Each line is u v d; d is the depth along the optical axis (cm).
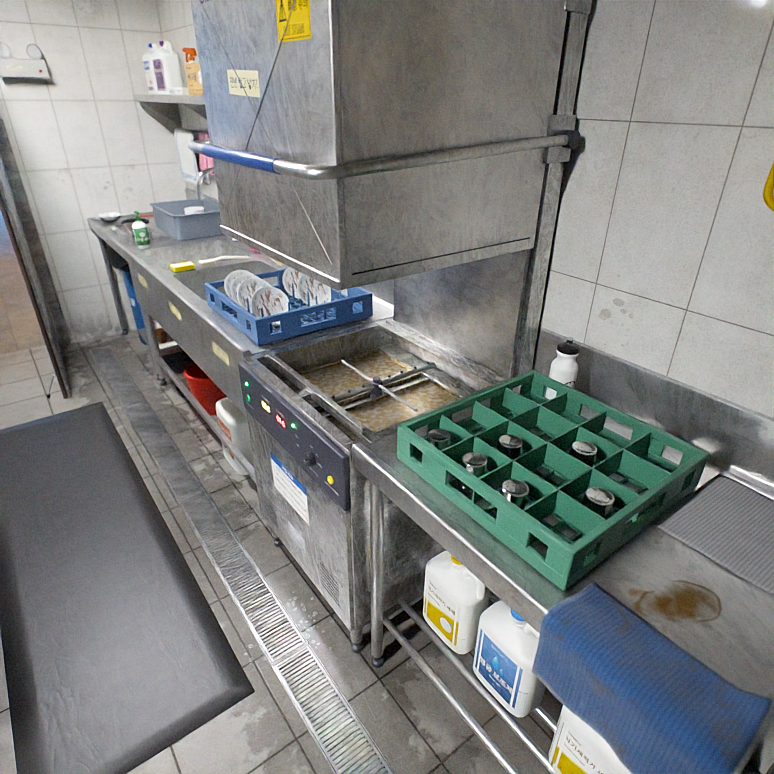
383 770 146.1
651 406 139.4
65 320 382.8
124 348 385.1
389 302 222.8
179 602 193.0
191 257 317.6
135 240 300.5
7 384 336.1
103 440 282.4
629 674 79.2
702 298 123.2
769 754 142.8
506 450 120.8
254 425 184.7
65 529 224.7
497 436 129.0
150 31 345.9
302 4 93.7
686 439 134.2
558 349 143.9
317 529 163.1
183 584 200.1
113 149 359.3
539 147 126.6
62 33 320.1
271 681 167.9
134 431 290.9
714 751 70.0
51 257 362.3
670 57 114.4
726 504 116.1
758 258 111.9
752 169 108.2
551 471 124.2
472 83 111.2
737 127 108.3
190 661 173.0
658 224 126.5
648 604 93.2
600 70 127.1
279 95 109.0
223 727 155.6
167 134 375.3
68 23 320.0
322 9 89.6
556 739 122.5
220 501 241.7
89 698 162.2
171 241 317.5
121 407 312.9
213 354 213.4
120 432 289.9
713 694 78.6
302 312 190.8
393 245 115.5
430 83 105.0
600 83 128.0
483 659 140.9
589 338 151.1
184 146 352.4
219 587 199.6
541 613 90.6
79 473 257.7
